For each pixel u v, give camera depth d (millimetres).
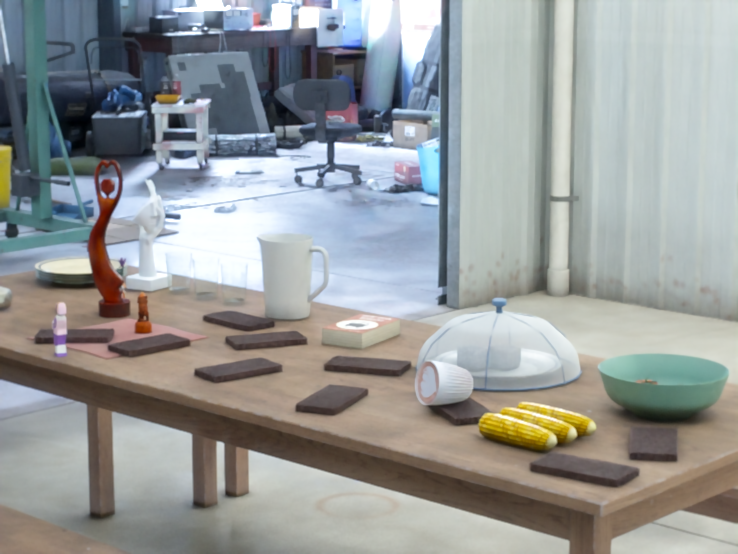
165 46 14206
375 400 3652
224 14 14563
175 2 14987
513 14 8107
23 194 9410
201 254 9444
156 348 4060
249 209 10957
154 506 5328
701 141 7834
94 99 13073
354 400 3626
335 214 10770
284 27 15196
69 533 3744
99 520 5201
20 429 6144
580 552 3103
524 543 5011
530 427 3298
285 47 16013
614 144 8175
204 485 5301
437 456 3265
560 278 8360
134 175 12457
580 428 3361
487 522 5188
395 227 10304
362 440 3369
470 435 3401
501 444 3342
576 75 8261
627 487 3086
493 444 3342
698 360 3639
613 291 8293
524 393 3709
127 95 13325
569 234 8422
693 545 4997
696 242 7919
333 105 11789
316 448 3530
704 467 3233
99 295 4693
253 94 14326
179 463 5756
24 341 4170
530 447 3296
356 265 9141
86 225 9363
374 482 3433
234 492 5418
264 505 5338
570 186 8378
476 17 7889
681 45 7856
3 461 5776
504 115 8114
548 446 3268
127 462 5766
